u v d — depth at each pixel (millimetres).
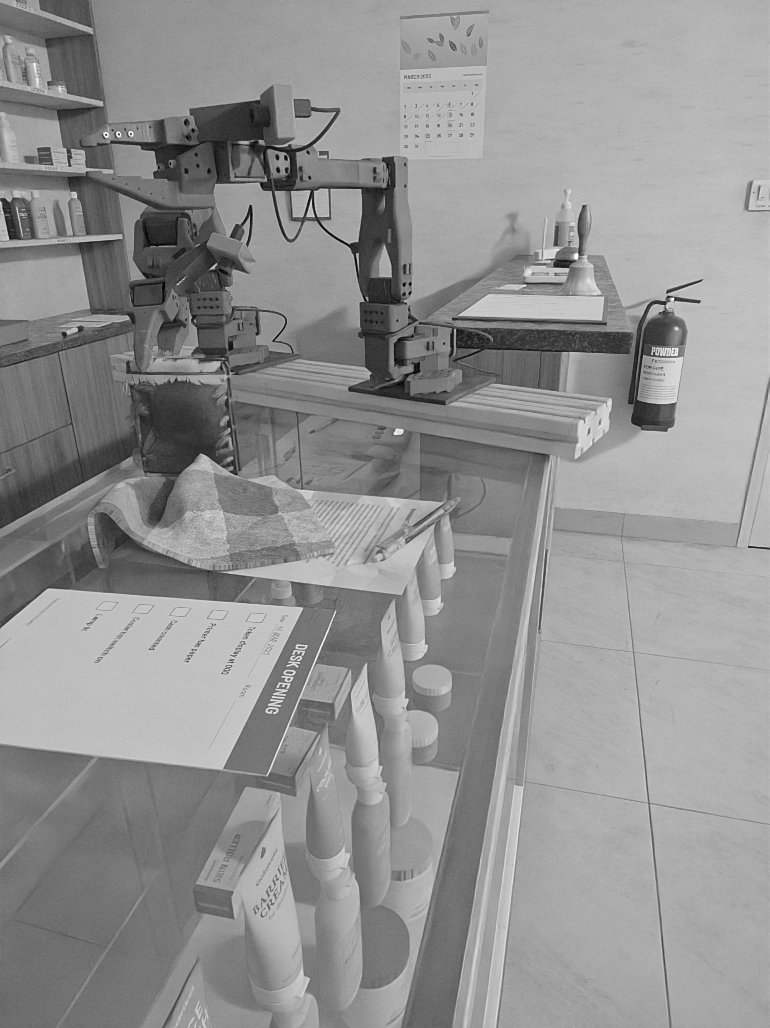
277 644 423
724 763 1659
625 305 2484
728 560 2612
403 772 821
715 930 1272
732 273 2357
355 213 2602
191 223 720
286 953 432
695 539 2741
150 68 2586
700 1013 1139
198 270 671
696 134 2228
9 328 2177
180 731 353
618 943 1253
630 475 2719
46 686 388
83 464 2422
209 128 534
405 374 851
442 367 849
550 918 1301
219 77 2536
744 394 2496
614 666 2020
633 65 2200
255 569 515
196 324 917
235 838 800
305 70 2453
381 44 2360
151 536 559
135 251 690
